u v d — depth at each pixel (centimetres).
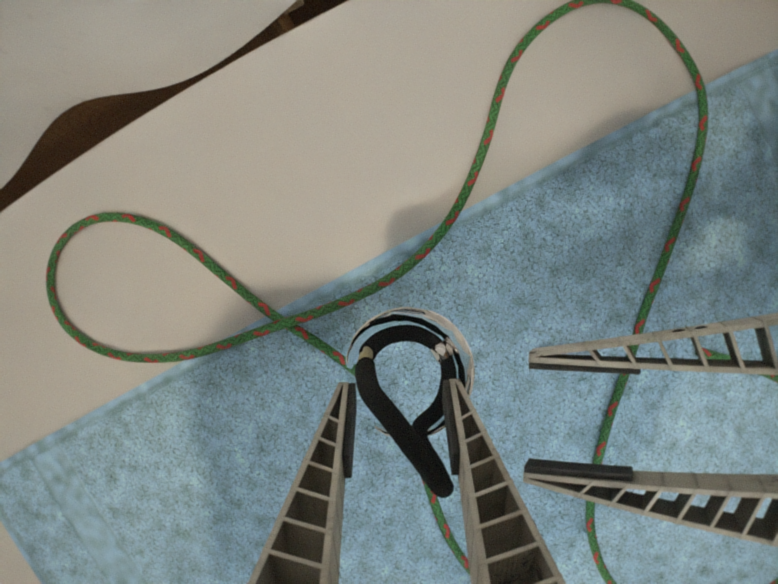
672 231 30.0
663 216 30.4
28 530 33.2
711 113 29.8
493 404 31.5
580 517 32.0
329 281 31.6
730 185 30.1
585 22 29.9
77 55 23.3
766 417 31.2
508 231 30.7
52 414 32.8
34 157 47.6
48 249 31.9
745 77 29.5
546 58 30.2
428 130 30.7
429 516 32.2
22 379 32.7
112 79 27.8
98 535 33.0
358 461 32.0
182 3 23.1
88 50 23.1
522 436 31.7
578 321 31.0
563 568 32.3
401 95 30.6
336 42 30.4
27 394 32.7
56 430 32.9
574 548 32.2
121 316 32.1
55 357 32.5
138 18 22.1
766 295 30.6
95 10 19.9
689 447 31.5
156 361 31.7
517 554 11.5
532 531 12.0
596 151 30.2
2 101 25.9
